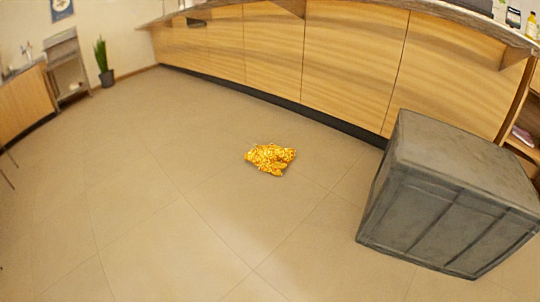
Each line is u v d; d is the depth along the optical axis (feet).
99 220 2.264
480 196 1.224
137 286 1.671
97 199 2.569
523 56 0.979
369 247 2.245
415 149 1.623
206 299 1.724
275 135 4.246
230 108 5.269
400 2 1.806
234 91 6.311
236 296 1.792
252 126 4.521
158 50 9.137
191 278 1.890
